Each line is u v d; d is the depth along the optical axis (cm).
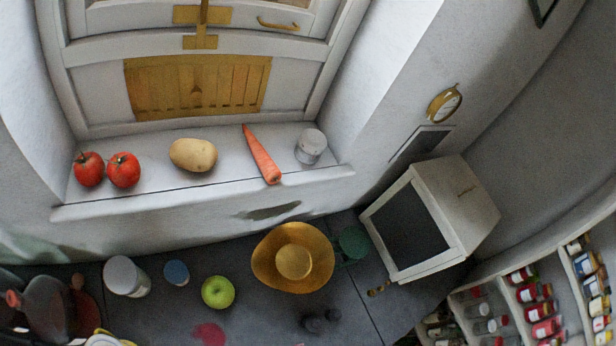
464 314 79.3
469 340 70.8
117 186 28.3
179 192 34.8
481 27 31.5
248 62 38.5
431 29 28.8
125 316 37.1
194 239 55.6
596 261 33.1
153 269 49.5
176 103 37.9
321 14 37.6
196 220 47.3
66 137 25.1
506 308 77.2
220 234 59.7
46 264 29.9
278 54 39.4
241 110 47.3
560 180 59.3
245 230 64.6
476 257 96.7
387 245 81.5
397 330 62.6
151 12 23.7
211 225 52.6
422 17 28.4
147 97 33.4
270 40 36.2
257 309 54.8
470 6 26.5
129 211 28.9
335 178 51.0
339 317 57.8
